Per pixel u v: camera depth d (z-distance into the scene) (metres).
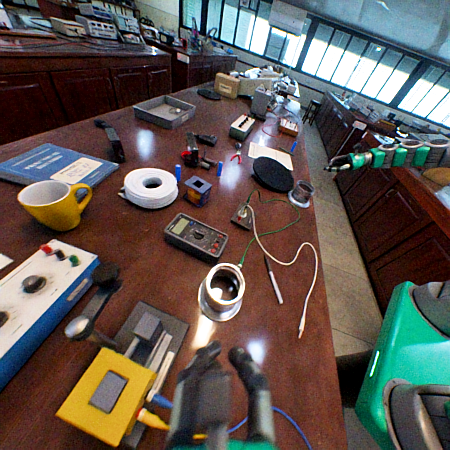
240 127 1.104
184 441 0.115
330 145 3.930
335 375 0.393
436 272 1.223
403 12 4.131
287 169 0.965
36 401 0.269
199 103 1.437
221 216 0.635
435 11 3.787
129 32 2.459
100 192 0.568
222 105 1.565
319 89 6.568
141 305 0.374
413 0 3.729
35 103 1.365
